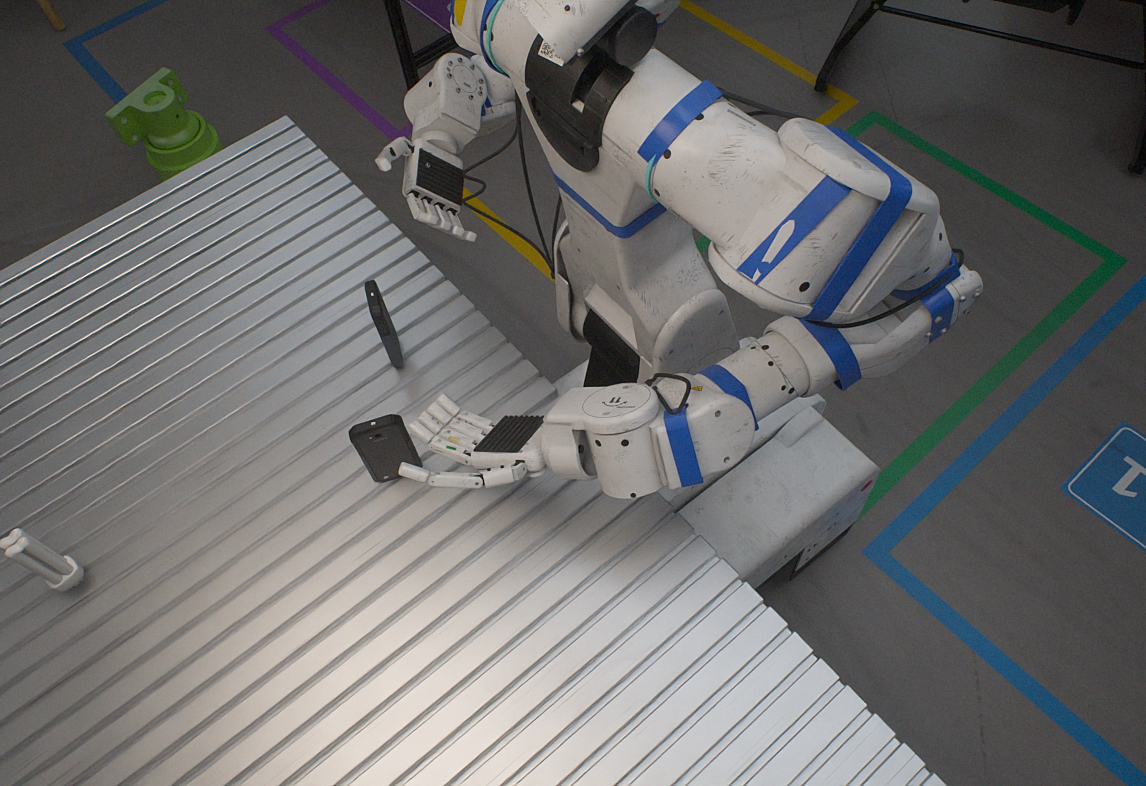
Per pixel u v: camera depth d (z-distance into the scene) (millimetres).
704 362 1110
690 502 1509
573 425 874
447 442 968
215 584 1034
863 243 706
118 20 3043
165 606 1025
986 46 2655
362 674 965
